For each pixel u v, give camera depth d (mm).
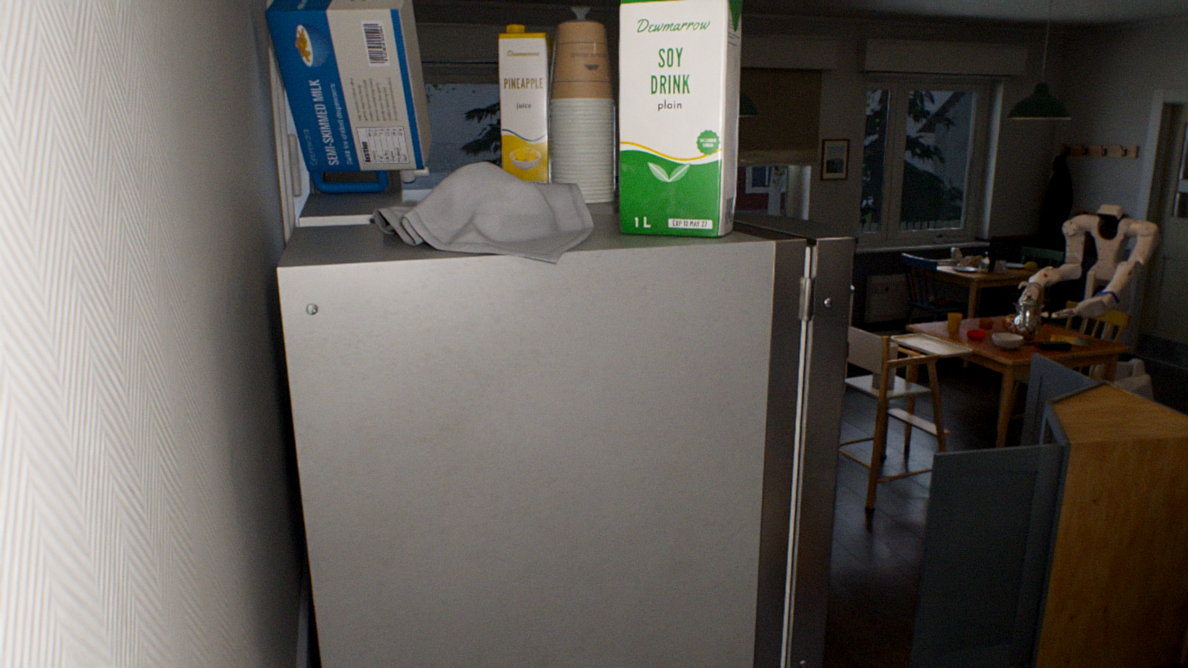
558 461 630
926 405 5484
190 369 450
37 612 214
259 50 1064
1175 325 6349
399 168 1147
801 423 703
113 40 341
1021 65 6781
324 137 1109
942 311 6340
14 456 210
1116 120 6596
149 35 412
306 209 938
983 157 7197
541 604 656
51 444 236
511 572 641
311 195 1147
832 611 3143
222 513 510
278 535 812
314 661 1002
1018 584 2641
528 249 593
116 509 293
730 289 642
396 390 577
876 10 5864
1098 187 6817
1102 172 6767
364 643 616
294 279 538
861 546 3634
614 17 5732
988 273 6270
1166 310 6412
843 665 2821
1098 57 6700
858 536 3724
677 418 655
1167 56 6124
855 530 3780
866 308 6933
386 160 1137
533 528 637
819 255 660
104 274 304
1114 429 2655
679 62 638
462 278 573
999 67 6716
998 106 6977
